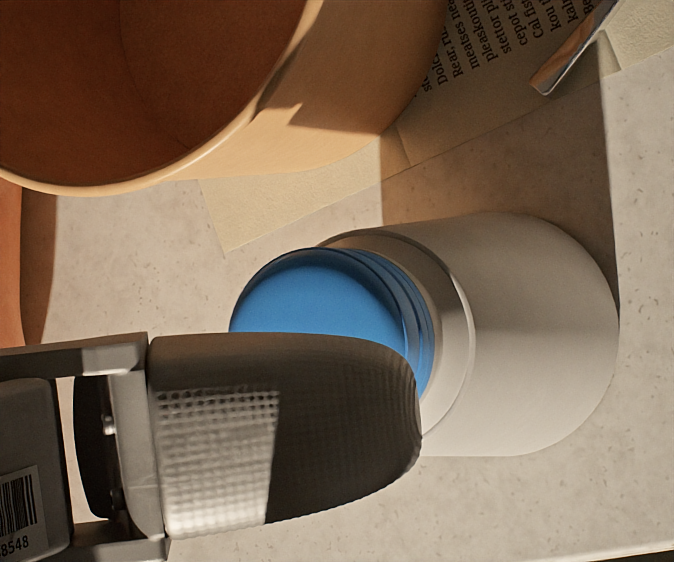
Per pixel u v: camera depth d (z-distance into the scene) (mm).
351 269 288
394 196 402
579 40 377
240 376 178
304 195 412
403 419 184
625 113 376
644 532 373
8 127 364
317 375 180
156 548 178
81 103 398
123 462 179
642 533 373
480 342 307
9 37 386
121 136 399
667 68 372
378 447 182
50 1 403
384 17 352
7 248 426
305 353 182
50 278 447
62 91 395
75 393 189
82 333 442
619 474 376
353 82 354
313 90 337
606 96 378
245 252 420
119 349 177
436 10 387
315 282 289
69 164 361
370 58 355
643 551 374
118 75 420
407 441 185
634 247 375
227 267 422
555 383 345
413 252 310
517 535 386
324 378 180
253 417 178
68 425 443
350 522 406
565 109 382
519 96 387
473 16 393
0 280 421
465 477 392
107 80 414
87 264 441
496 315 315
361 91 363
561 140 383
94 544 178
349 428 181
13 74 382
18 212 434
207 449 177
